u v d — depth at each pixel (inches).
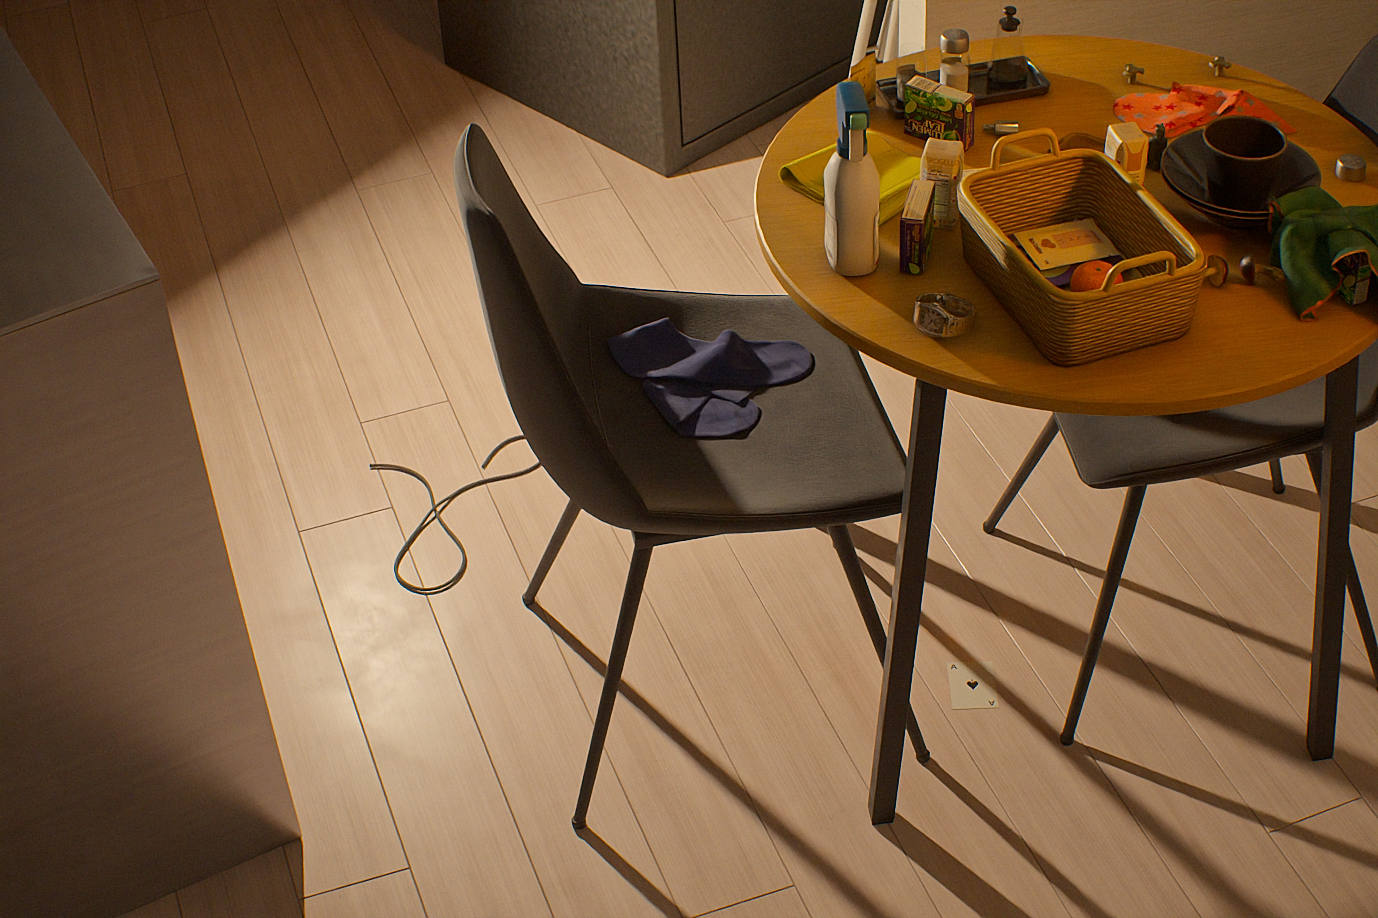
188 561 90.47
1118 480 95.78
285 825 102.80
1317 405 97.85
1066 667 111.01
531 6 152.57
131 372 83.56
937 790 104.74
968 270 90.96
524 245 98.97
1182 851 100.73
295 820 102.98
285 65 167.24
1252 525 119.09
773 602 116.00
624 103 149.89
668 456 98.47
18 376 80.80
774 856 101.92
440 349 135.79
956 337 87.18
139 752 95.05
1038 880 99.88
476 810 105.05
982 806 103.76
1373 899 97.56
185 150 157.48
